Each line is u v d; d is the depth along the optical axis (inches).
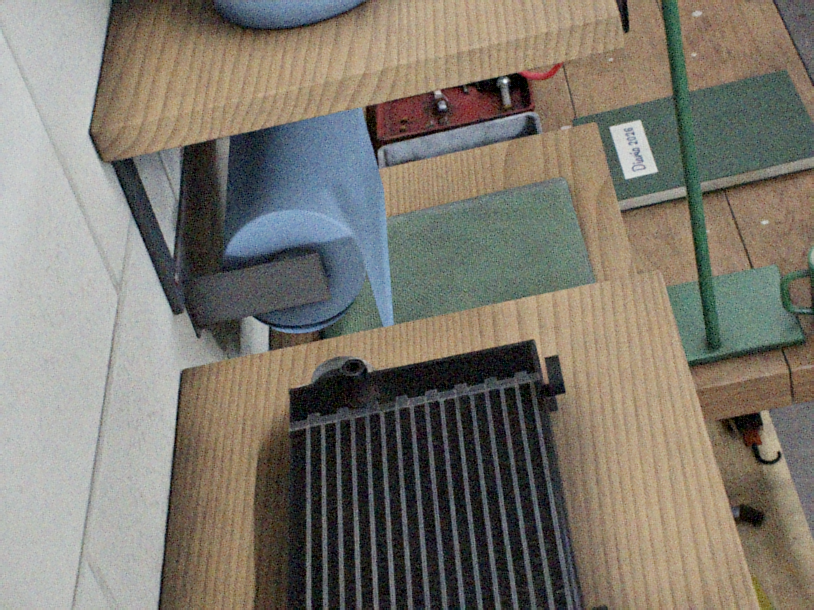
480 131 89.96
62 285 33.52
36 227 32.64
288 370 40.68
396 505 34.12
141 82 38.95
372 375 37.49
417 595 32.12
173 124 37.67
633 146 86.30
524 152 59.94
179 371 41.74
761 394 72.66
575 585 31.47
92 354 34.59
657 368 37.74
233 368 41.23
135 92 38.63
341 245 43.47
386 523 33.71
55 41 36.81
